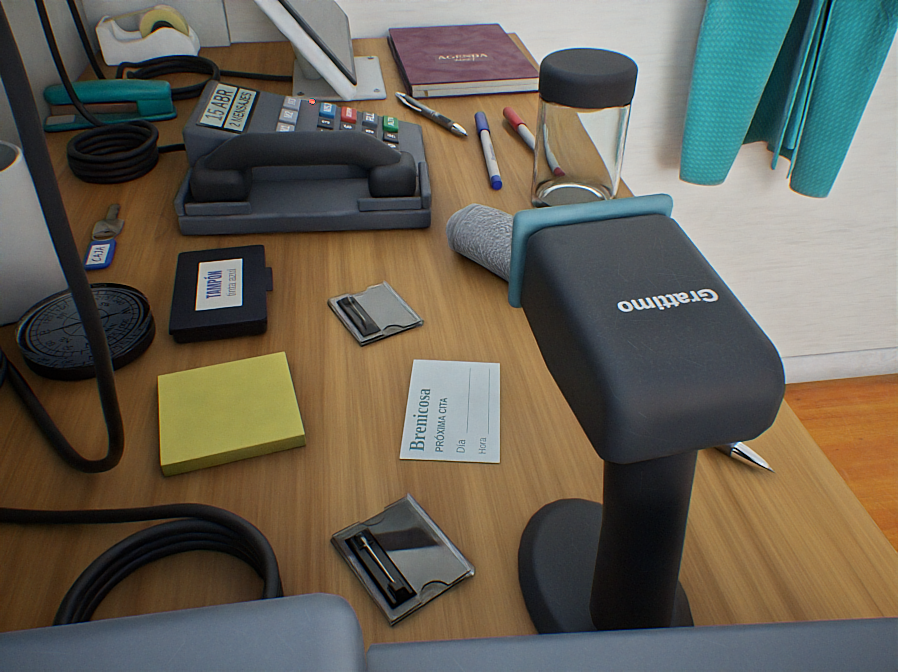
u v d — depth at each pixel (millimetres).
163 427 416
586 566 341
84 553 361
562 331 254
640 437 229
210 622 142
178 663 135
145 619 144
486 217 543
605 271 259
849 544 367
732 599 343
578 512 366
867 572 355
